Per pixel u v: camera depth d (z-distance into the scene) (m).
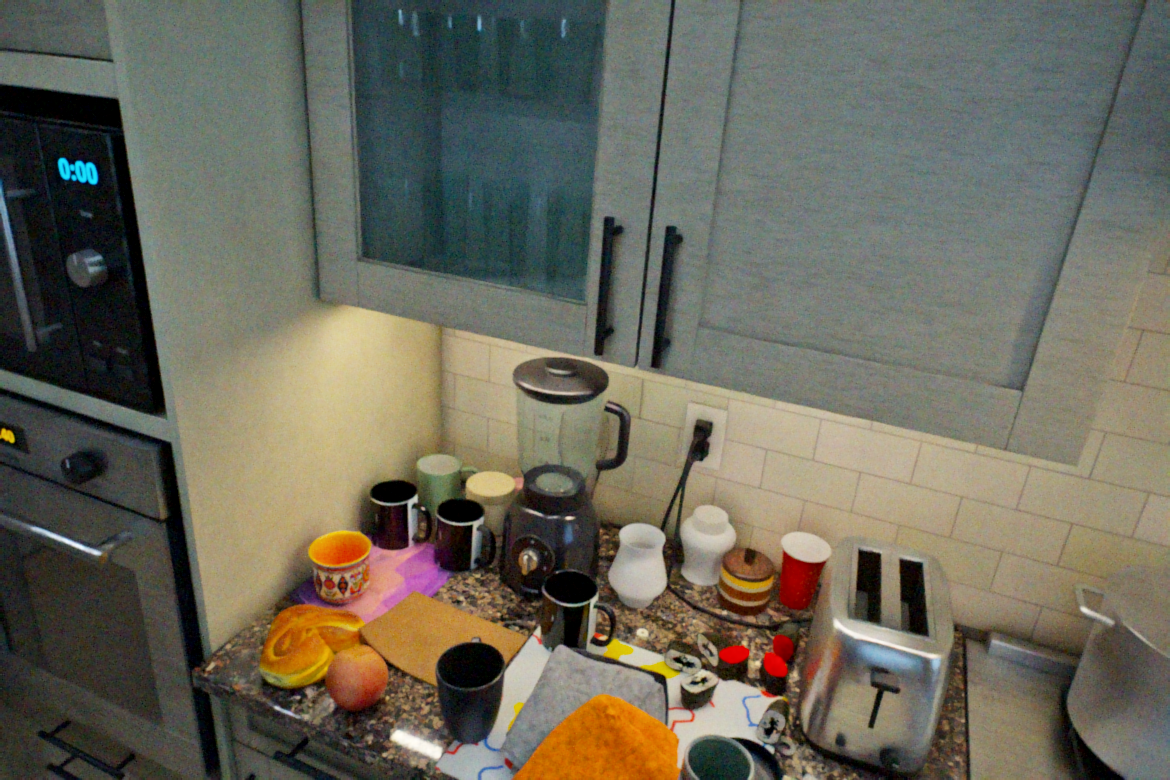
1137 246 0.744
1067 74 0.727
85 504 1.083
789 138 0.840
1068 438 0.824
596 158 0.928
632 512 1.473
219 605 1.113
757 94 0.838
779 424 1.299
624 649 1.181
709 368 0.957
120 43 0.809
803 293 0.890
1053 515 1.177
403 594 1.261
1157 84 0.698
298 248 1.106
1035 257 0.787
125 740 1.266
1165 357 1.052
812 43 0.801
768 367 0.927
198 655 1.158
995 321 0.821
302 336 1.152
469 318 1.070
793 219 0.867
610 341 0.997
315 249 1.138
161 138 0.873
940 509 1.241
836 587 1.048
